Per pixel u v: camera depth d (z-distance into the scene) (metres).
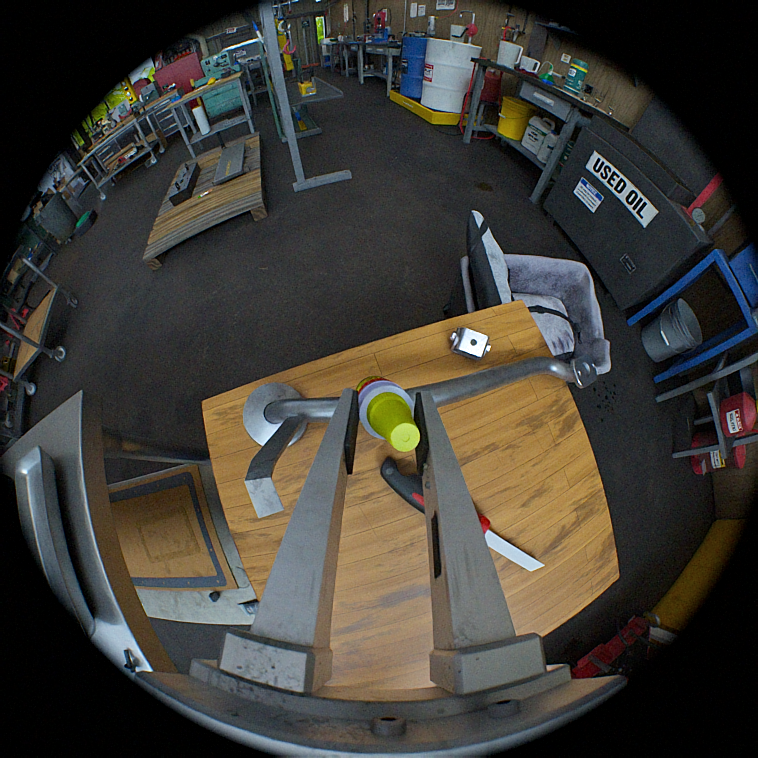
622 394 1.029
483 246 0.681
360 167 1.545
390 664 0.244
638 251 0.852
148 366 1.043
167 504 0.607
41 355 1.065
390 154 1.627
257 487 0.163
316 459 0.080
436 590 0.056
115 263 1.330
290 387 0.363
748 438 0.365
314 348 1.078
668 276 0.808
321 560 0.052
